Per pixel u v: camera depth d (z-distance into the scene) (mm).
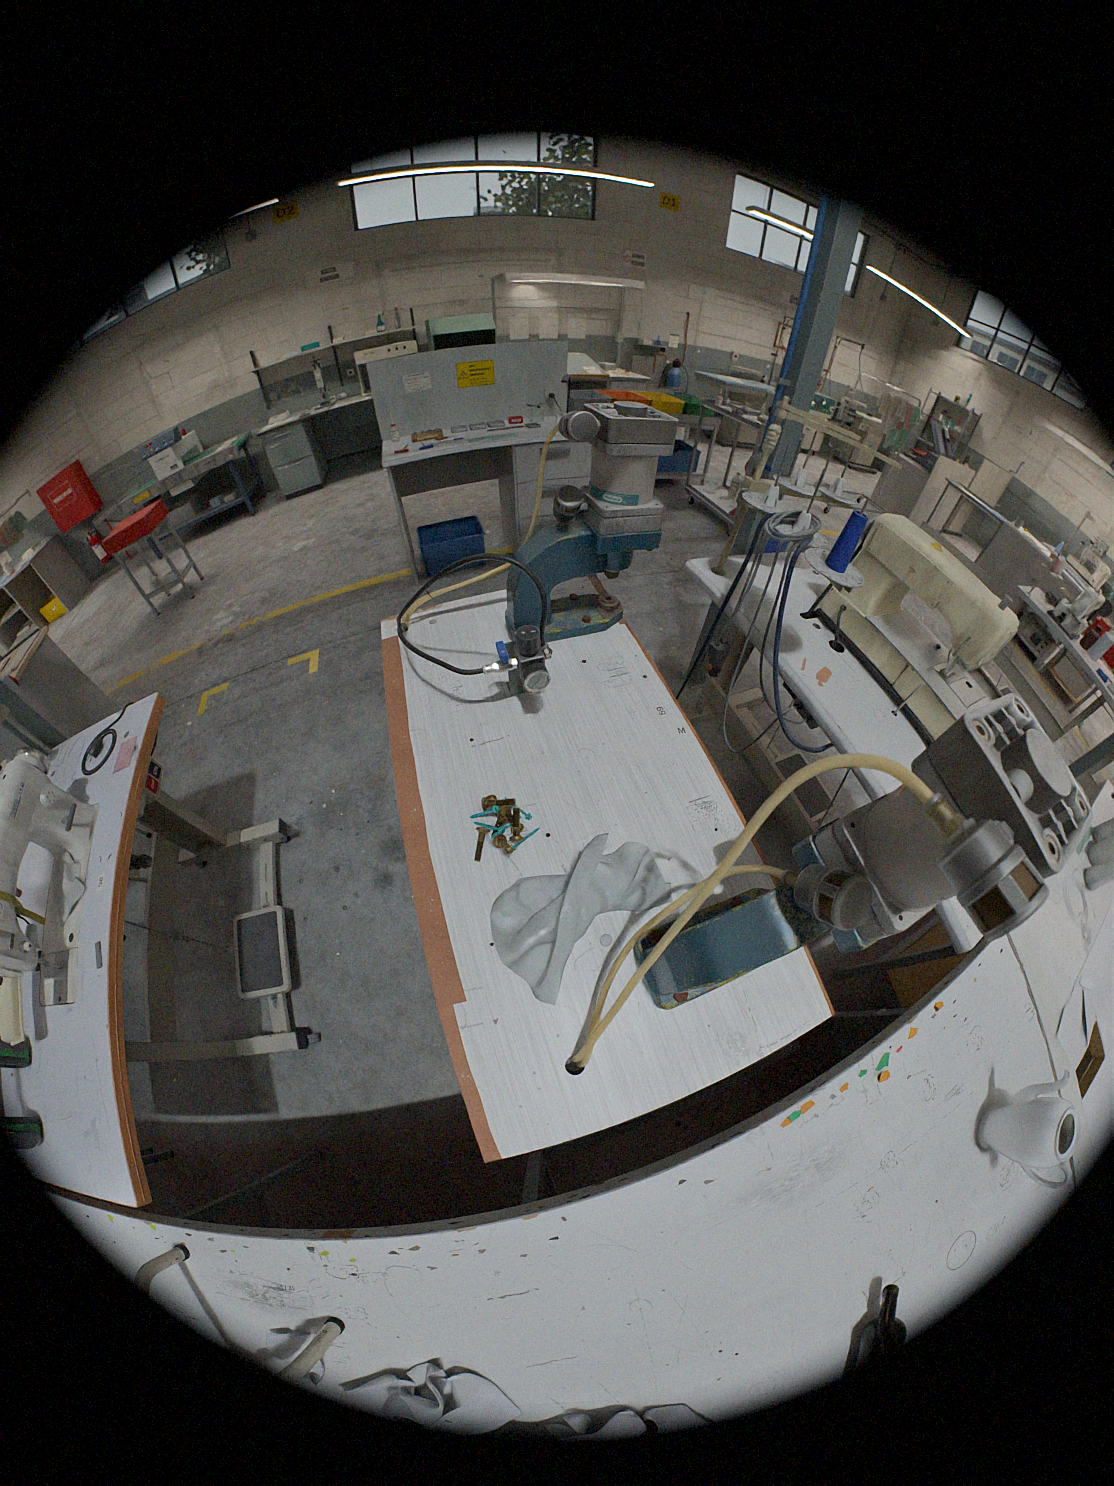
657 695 796
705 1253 327
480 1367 223
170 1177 721
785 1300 266
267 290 1597
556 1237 349
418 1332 251
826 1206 342
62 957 456
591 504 648
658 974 484
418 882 606
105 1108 339
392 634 883
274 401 2601
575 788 691
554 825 658
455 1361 227
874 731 773
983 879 153
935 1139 363
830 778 1598
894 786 704
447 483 2091
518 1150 424
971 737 192
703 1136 967
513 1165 929
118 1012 453
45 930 474
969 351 2121
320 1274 284
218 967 1161
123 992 1046
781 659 872
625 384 3043
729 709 1381
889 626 796
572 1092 466
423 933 569
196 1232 272
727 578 1025
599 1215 367
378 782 1557
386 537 2543
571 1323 275
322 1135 925
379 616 2069
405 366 1408
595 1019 483
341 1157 895
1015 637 2439
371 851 1416
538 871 620
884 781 709
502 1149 424
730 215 1677
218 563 2593
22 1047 318
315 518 2834
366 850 1417
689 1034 503
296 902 1308
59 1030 383
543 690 796
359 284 1919
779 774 1216
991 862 152
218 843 1239
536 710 771
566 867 624
